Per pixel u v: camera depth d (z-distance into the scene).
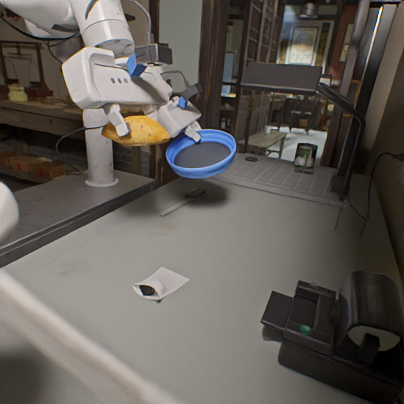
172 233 0.729
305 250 0.704
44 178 2.562
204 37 1.994
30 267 0.563
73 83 0.407
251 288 0.559
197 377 0.384
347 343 0.383
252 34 3.220
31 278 0.535
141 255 0.631
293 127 7.739
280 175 1.182
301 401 0.366
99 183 1.147
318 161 4.835
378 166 1.439
